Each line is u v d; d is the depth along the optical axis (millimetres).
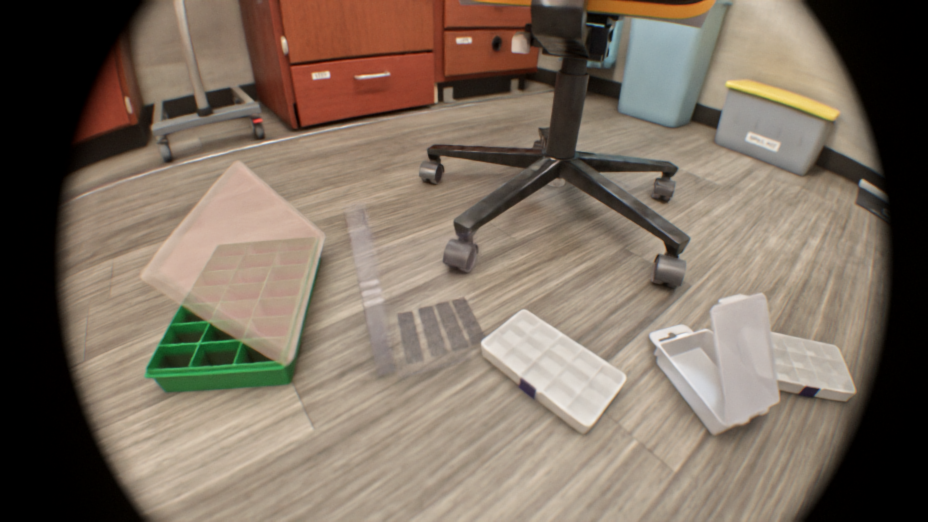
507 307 592
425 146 1184
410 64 1406
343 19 1171
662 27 1346
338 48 1210
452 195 908
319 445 399
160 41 1298
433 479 376
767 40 1259
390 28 1286
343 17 1168
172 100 1444
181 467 359
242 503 339
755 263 717
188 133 1294
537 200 901
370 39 1262
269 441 397
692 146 1318
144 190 902
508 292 622
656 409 449
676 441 413
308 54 1160
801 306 611
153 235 727
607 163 831
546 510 353
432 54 1442
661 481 375
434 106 1602
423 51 1433
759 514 336
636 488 370
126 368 455
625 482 376
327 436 408
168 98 1431
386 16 1254
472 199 894
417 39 1371
